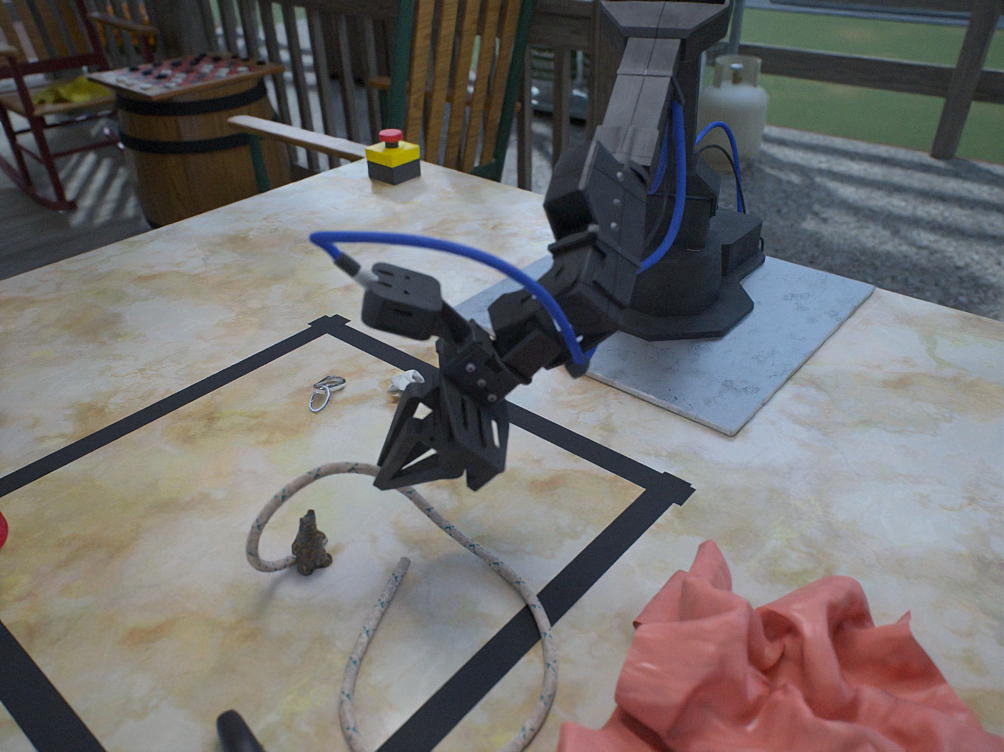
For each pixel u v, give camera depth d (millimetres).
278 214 1273
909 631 524
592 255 507
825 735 442
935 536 660
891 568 632
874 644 536
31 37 3354
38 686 558
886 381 849
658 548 653
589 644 576
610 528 673
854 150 3821
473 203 1299
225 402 839
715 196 880
